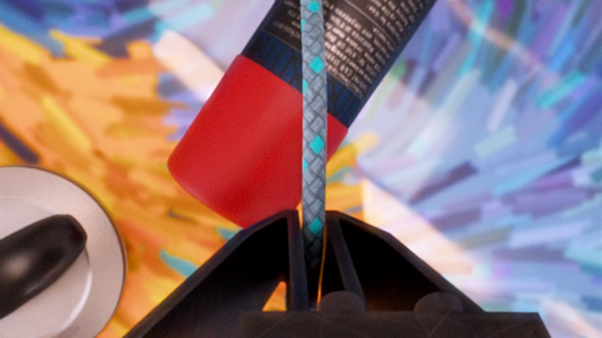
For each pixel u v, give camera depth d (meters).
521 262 0.196
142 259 0.186
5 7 0.174
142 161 0.183
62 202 0.176
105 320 0.183
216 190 0.142
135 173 0.183
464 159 0.190
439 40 0.185
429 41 0.185
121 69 0.179
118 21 0.177
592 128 0.192
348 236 0.095
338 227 0.089
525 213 0.194
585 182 0.194
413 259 0.082
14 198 0.174
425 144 0.189
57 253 0.166
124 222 0.185
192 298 0.076
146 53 0.179
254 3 0.180
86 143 0.181
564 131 0.192
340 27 0.139
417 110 0.187
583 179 0.194
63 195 0.176
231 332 0.092
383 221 0.191
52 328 0.180
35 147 0.180
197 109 0.182
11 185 0.174
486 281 0.196
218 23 0.179
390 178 0.189
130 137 0.182
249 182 0.142
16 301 0.162
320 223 0.091
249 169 0.142
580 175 0.194
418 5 0.147
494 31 0.186
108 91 0.179
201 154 0.144
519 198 0.193
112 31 0.177
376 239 0.088
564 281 0.198
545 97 0.190
